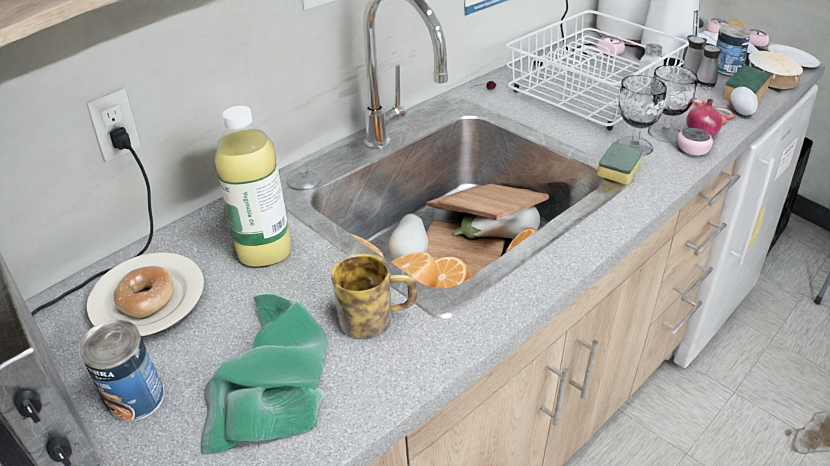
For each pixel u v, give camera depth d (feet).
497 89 5.203
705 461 5.777
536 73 5.430
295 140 4.378
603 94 5.119
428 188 4.886
